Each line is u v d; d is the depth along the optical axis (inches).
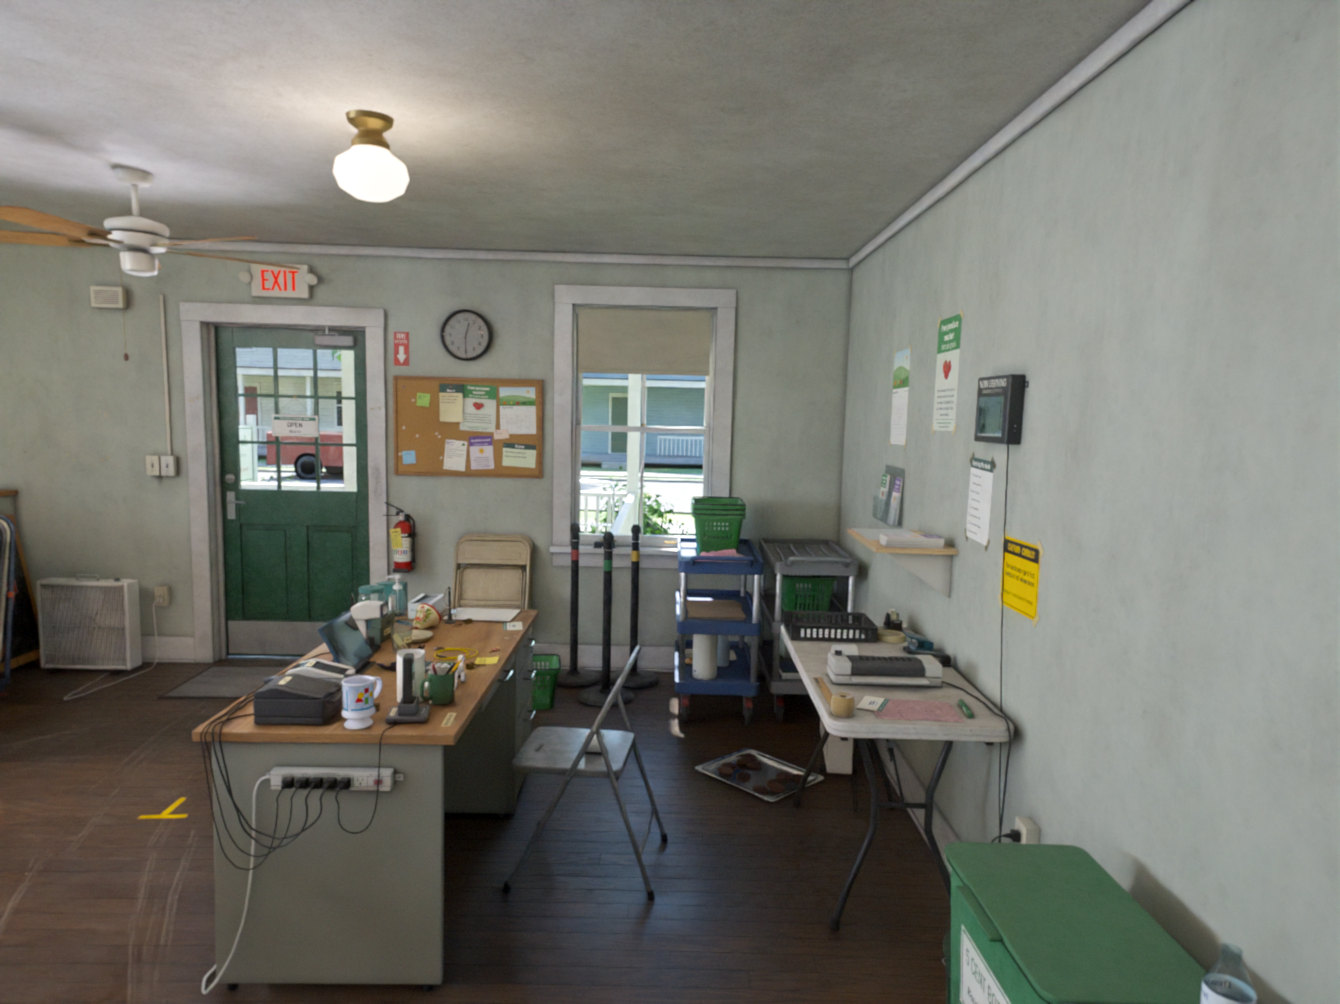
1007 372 110.18
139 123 120.68
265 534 219.92
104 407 212.18
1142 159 80.38
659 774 157.79
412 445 212.61
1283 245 61.78
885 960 106.62
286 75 100.55
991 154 115.89
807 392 211.42
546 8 81.45
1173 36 76.39
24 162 144.13
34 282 208.85
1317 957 57.49
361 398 215.70
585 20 83.66
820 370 210.80
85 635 208.48
